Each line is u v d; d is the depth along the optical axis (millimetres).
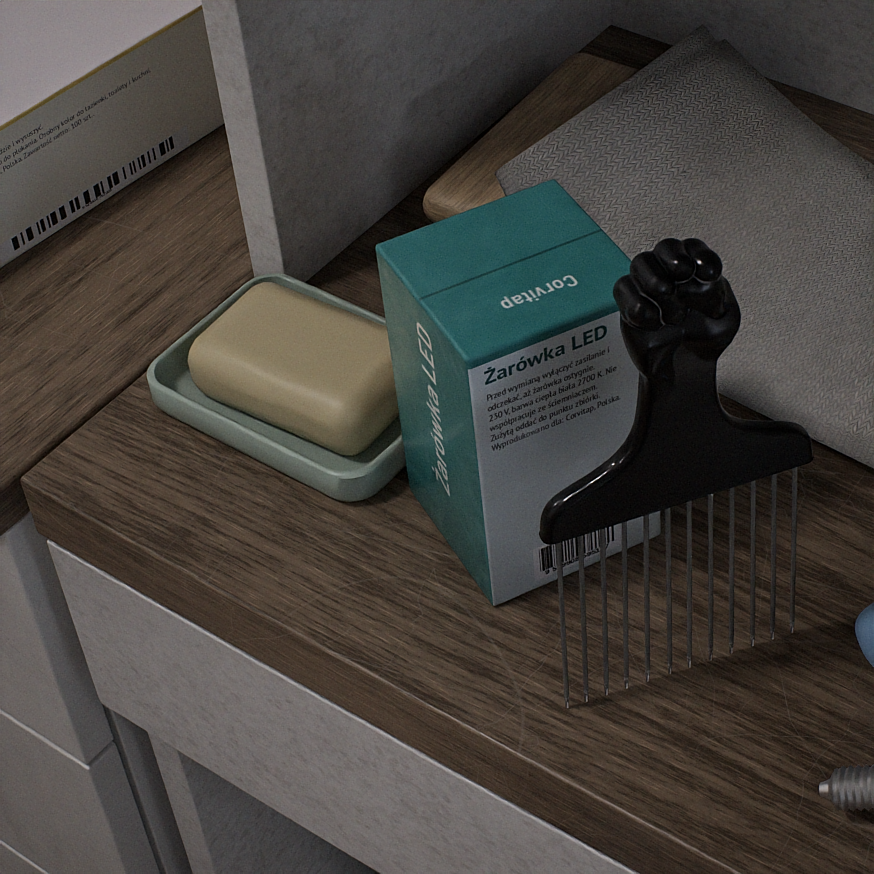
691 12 892
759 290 784
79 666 865
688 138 829
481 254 643
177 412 759
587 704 655
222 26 730
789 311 770
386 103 813
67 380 819
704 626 673
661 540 702
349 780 736
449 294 631
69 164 875
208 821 918
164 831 967
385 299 664
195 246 872
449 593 694
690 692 655
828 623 669
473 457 641
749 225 812
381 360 736
